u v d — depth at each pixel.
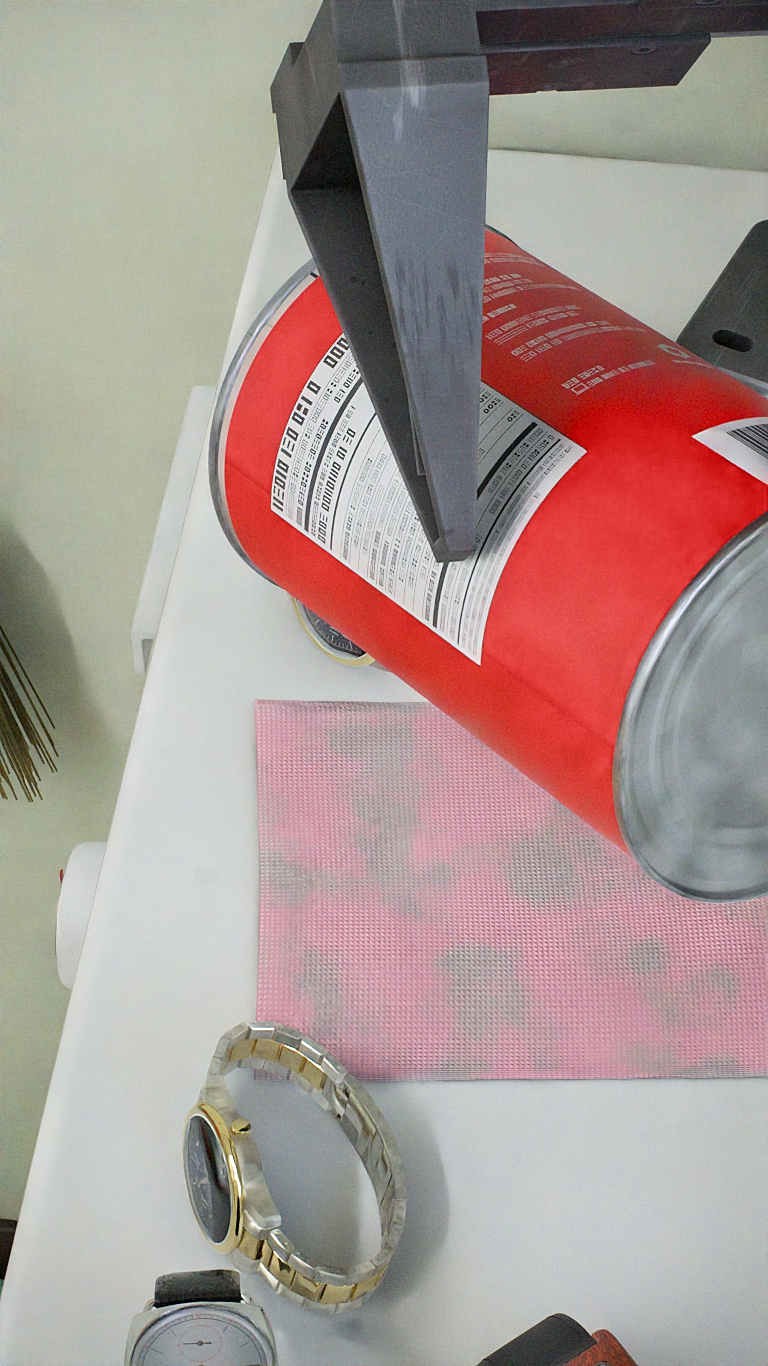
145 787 1.100
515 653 0.654
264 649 1.135
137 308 1.437
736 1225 0.996
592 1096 1.025
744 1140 1.014
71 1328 0.978
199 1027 1.043
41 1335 0.977
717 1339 0.972
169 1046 1.039
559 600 0.645
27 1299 0.984
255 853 1.083
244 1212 0.967
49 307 1.443
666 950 1.054
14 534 1.551
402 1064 1.030
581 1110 1.022
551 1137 1.016
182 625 1.142
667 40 0.661
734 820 0.665
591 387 0.667
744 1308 0.978
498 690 0.662
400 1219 0.978
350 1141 1.014
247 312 1.233
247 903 1.071
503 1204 1.002
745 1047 1.032
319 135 0.629
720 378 0.677
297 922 1.062
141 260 1.417
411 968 1.050
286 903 1.066
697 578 0.626
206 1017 1.045
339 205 0.664
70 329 1.451
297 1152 1.014
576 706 0.643
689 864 0.663
